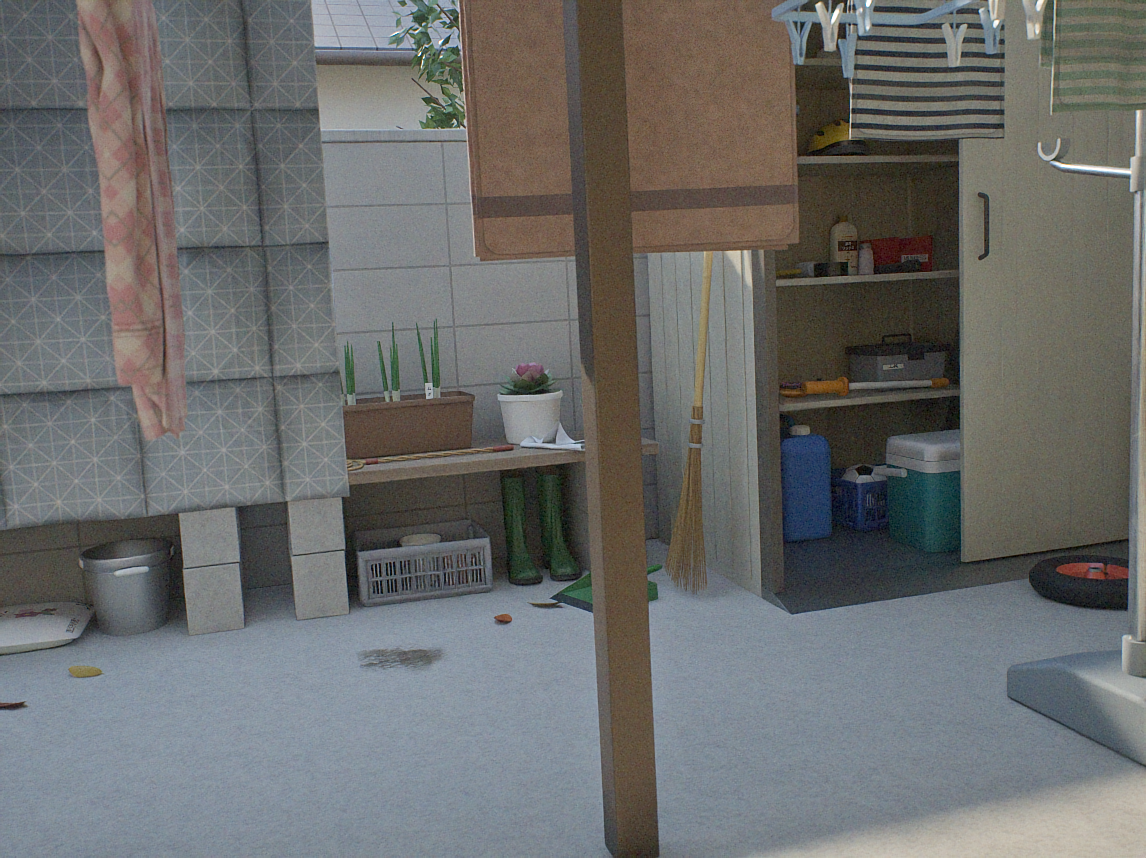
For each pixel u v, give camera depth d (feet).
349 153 11.024
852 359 12.395
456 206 11.410
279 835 5.940
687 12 5.990
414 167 11.235
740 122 6.150
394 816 6.091
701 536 10.025
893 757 6.511
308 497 5.454
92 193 5.043
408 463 10.221
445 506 11.727
